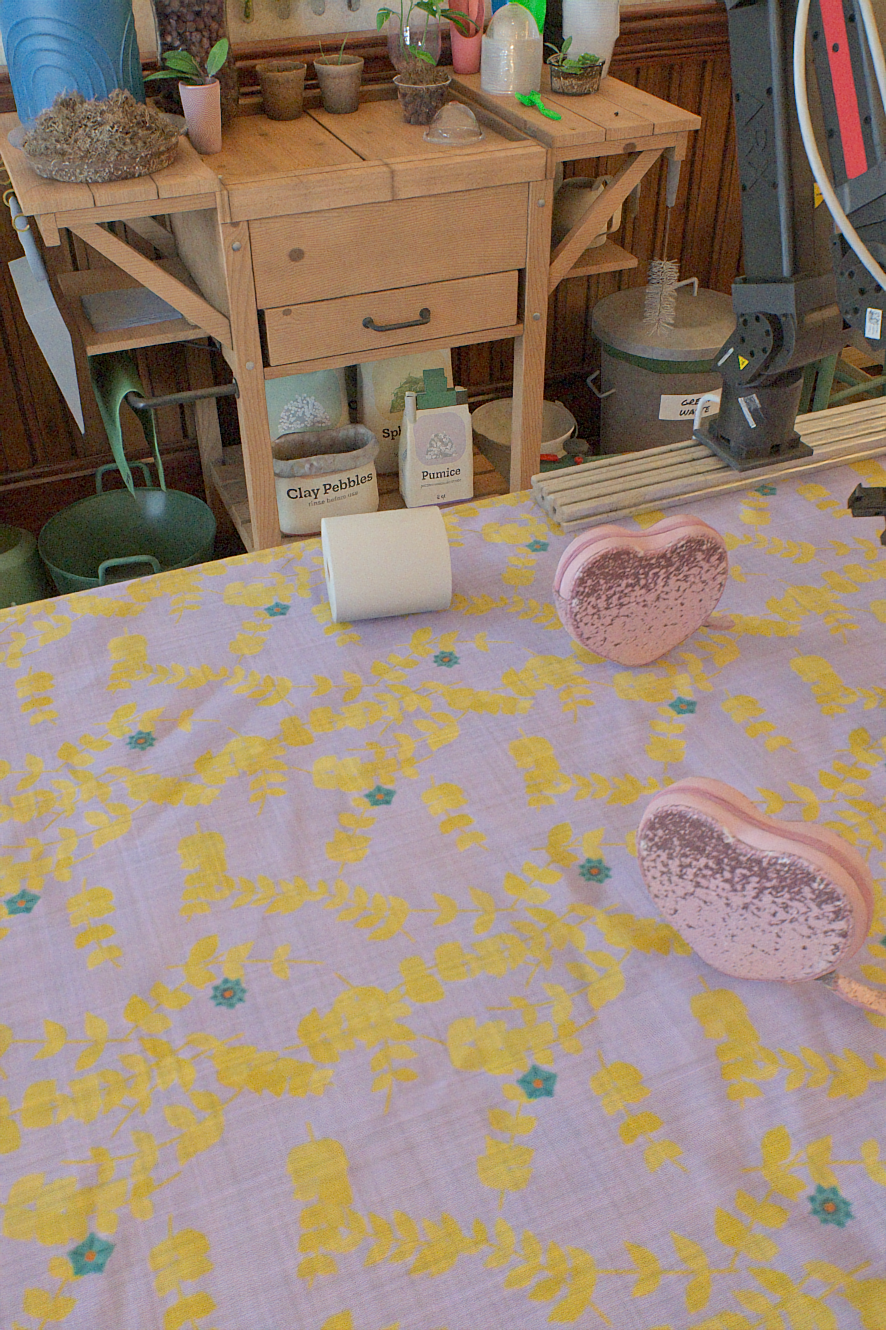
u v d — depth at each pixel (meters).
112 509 2.407
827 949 0.542
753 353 0.905
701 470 0.960
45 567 2.492
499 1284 0.485
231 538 2.567
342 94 2.074
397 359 2.246
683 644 0.814
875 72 0.752
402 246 1.853
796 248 0.858
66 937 0.627
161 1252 0.497
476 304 1.953
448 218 1.854
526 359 2.047
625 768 0.720
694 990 0.594
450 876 0.655
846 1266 0.488
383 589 0.801
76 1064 0.567
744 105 0.844
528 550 0.909
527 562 0.896
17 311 2.228
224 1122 0.543
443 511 0.955
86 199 1.647
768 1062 0.562
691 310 2.398
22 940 0.626
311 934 0.626
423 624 0.837
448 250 1.884
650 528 0.752
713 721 0.752
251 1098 0.552
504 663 0.801
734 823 0.547
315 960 0.613
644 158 1.921
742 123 0.851
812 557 0.895
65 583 2.197
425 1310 0.477
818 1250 0.493
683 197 2.587
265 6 2.094
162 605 0.860
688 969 0.604
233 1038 0.577
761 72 0.822
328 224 1.792
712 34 2.393
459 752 0.733
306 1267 0.491
